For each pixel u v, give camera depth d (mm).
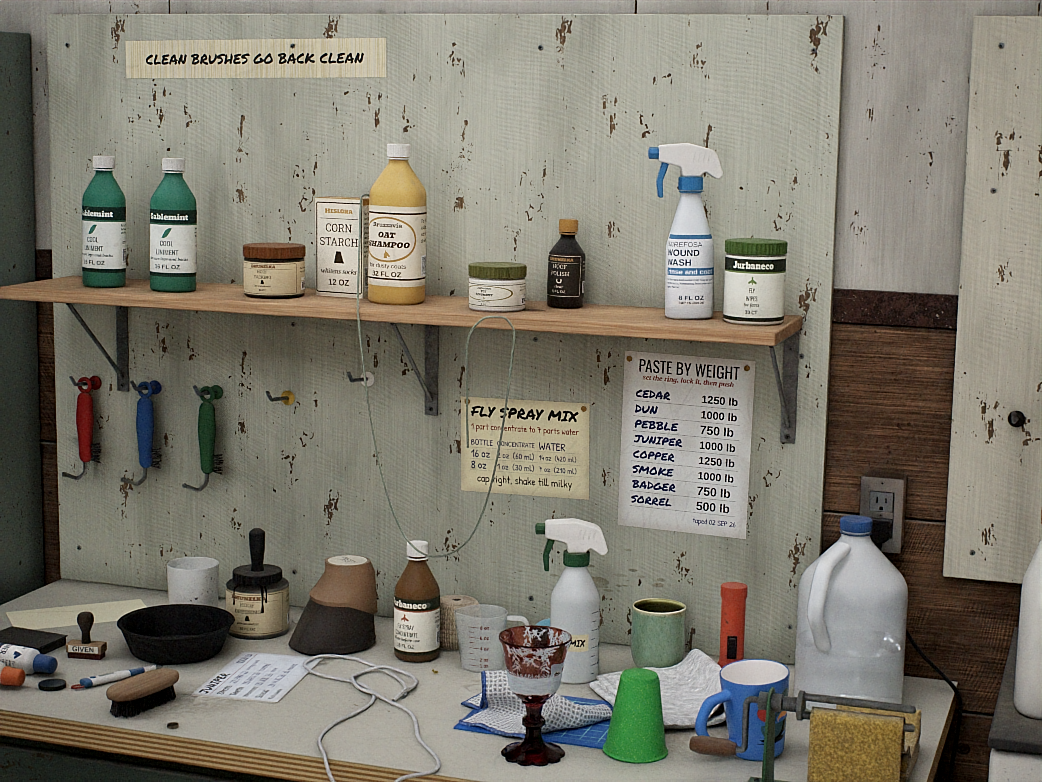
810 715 2120
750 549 2662
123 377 2962
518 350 2734
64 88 2921
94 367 2981
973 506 2546
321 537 2891
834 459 2622
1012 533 2534
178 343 2923
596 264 2674
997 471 2528
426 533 2829
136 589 3012
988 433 2524
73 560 3052
